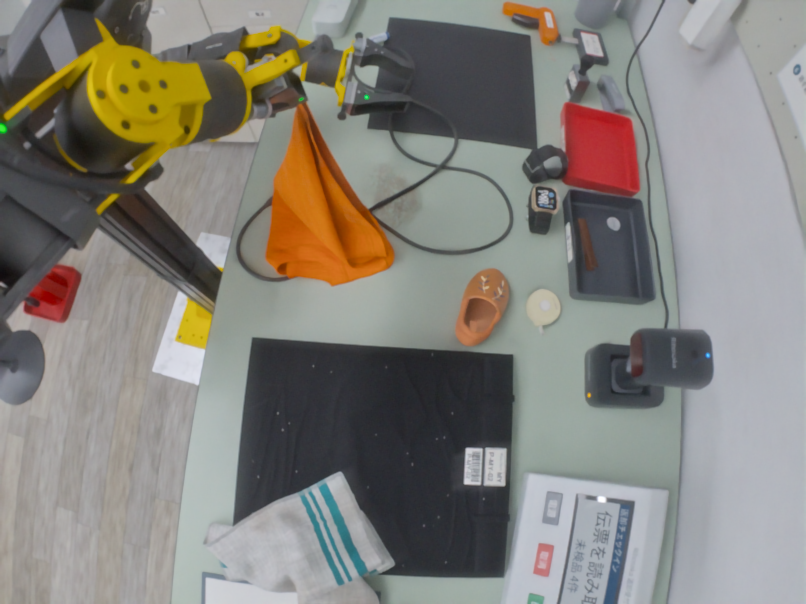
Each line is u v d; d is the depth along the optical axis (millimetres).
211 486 553
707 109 565
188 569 522
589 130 707
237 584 517
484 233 652
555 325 617
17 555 1218
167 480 1322
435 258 641
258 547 503
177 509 1298
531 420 582
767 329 437
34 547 1232
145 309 1471
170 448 1349
